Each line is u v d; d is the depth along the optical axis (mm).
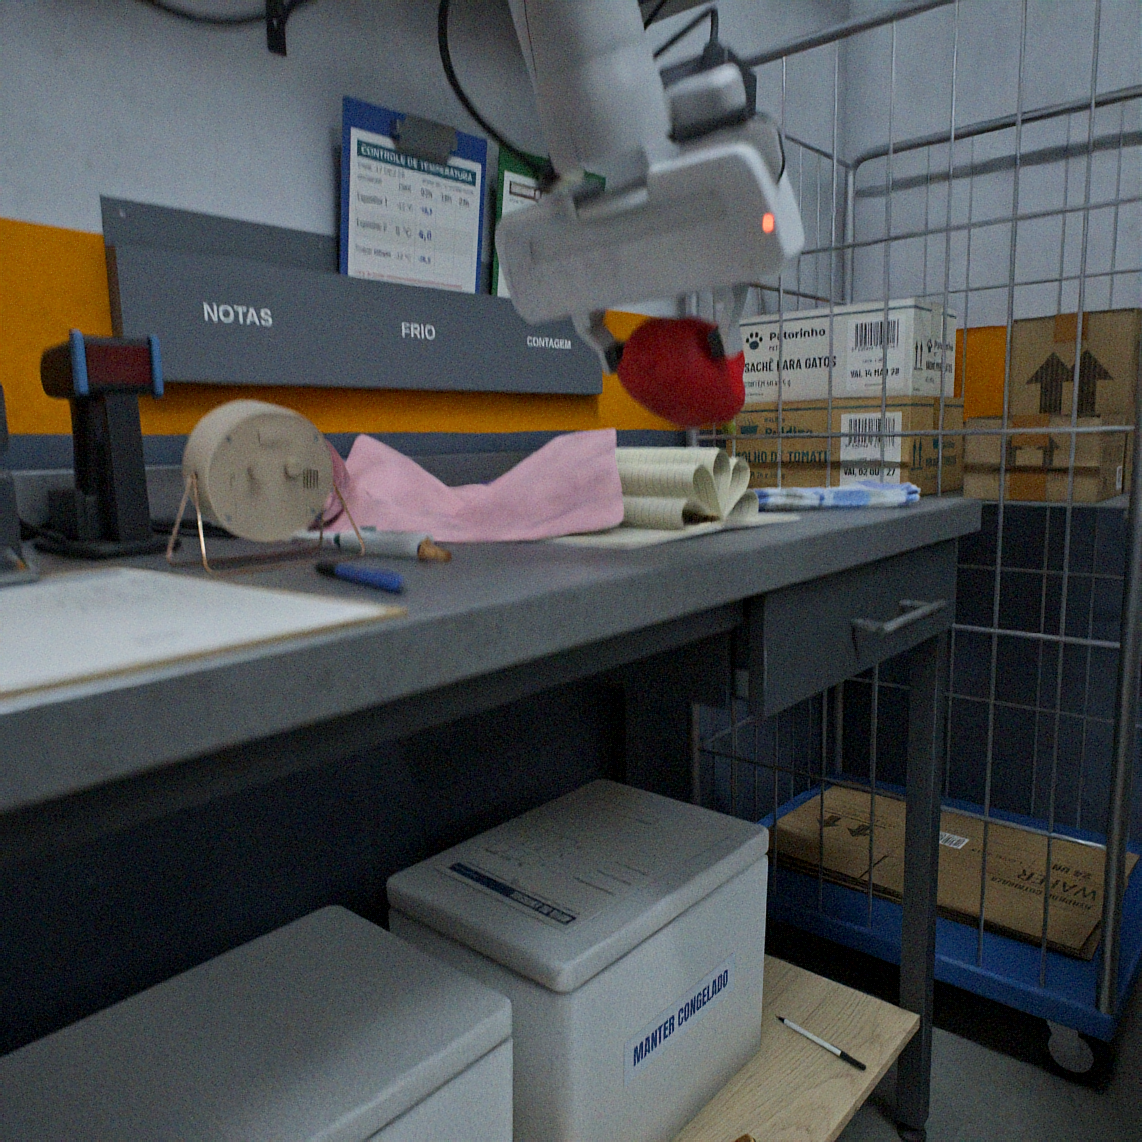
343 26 1099
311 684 427
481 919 939
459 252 1223
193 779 423
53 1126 665
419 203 1159
